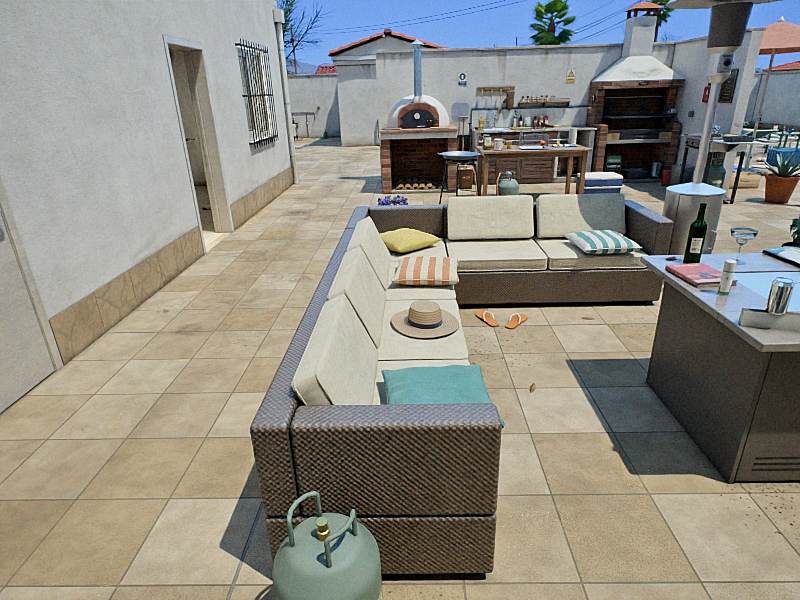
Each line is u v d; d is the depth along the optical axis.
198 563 1.803
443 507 1.571
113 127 3.754
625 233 4.076
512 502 2.030
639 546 1.822
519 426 2.485
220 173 5.872
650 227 3.643
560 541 1.850
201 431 2.513
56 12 3.171
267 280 4.530
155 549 1.864
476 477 1.522
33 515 2.032
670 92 8.284
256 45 7.030
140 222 4.100
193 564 1.800
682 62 8.166
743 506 1.981
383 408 1.531
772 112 17.412
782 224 5.836
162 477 2.216
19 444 2.455
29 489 2.169
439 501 1.562
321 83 18.187
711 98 3.611
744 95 6.783
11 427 2.585
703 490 2.064
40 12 3.034
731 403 2.059
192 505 2.060
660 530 1.884
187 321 3.748
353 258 2.638
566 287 3.735
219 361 3.171
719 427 2.144
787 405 1.937
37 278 2.970
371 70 14.634
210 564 1.798
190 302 4.093
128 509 2.049
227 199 5.999
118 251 3.788
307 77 18.116
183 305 4.038
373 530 1.613
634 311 3.707
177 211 4.745
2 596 1.703
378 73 8.604
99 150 3.581
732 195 6.842
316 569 1.279
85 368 3.133
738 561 1.754
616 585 1.682
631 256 3.644
